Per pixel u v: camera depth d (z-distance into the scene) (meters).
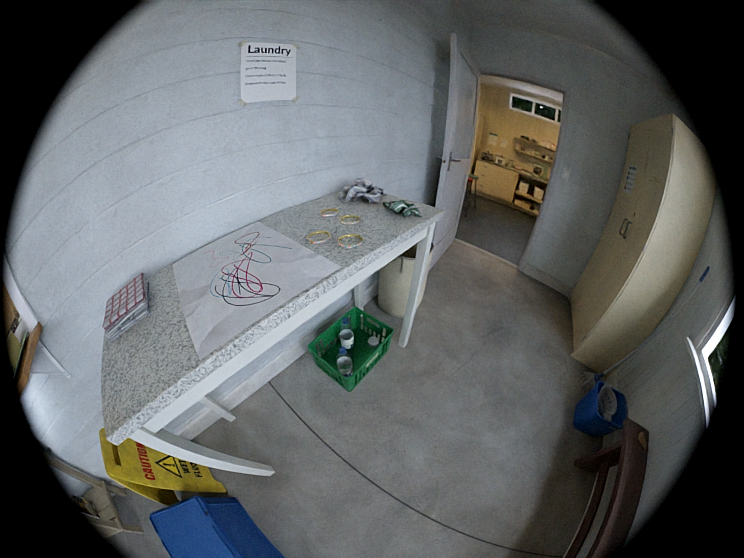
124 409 0.148
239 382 0.928
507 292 1.742
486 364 1.195
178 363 0.246
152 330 0.285
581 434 0.666
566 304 1.610
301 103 0.564
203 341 0.287
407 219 0.669
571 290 1.637
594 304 1.032
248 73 0.358
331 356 1.250
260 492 0.598
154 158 0.304
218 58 0.254
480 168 4.032
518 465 0.668
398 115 0.953
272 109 0.504
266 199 0.681
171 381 0.219
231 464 0.424
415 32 0.619
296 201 0.788
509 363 1.183
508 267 2.069
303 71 0.480
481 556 0.299
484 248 2.363
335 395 1.061
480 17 0.610
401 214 0.702
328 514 0.565
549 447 0.690
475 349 1.289
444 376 1.151
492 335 1.373
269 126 0.536
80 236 0.176
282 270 0.442
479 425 0.897
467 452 0.790
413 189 1.443
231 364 0.344
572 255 1.508
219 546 0.192
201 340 0.288
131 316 0.278
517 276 1.946
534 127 2.940
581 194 1.181
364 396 1.064
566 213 1.387
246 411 0.927
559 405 0.878
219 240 0.564
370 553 0.405
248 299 0.370
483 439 0.831
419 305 1.607
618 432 0.453
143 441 0.173
